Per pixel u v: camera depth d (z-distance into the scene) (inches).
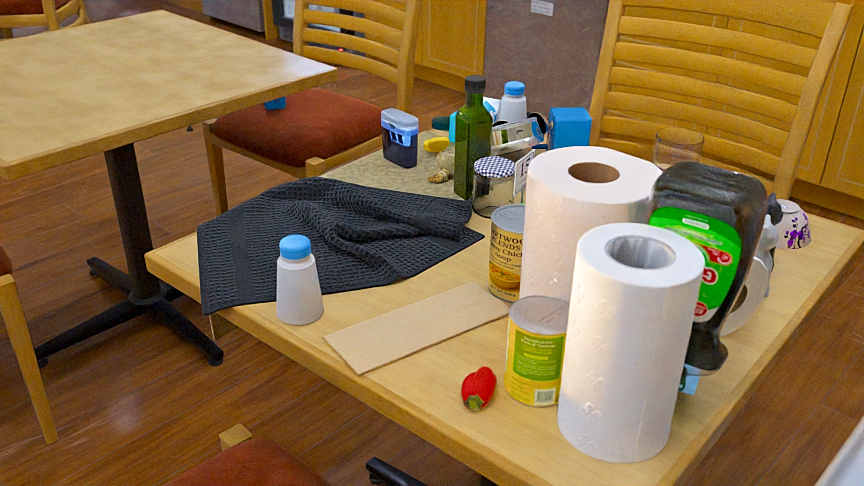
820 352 86.20
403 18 91.11
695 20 115.67
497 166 50.30
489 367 36.86
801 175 113.25
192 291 45.00
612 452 32.91
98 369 82.57
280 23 177.65
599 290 29.87
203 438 74.18
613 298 29.58
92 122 64.95
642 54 73.15
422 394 36.75
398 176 56.45
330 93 99.27
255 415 76.90
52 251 102.70
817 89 64.60
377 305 42.91
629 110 75.00
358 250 45.78
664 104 73.52
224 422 76.03
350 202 51.21
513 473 32.76
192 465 71.28
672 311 29.56
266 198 52.37
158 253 47.26
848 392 80.63
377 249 47.47
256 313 42.16
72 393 79.35
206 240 48.29
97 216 110.88
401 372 38.09
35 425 75.43
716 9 69.45
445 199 53.18
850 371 83.49
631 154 76.40
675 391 32.45
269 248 47.38
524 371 35.38
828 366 84.16
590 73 130.32
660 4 71.55
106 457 72.00
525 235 37.73
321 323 41.42
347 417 76.78
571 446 34.01
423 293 43.97
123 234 85.13
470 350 39.63
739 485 69.89
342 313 42.22
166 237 106.07
